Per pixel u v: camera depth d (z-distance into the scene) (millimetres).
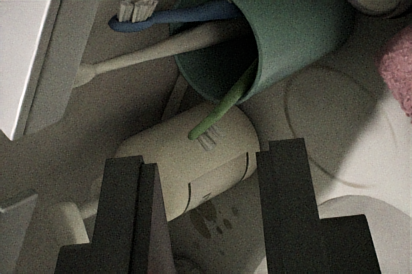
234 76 664
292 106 736
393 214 871
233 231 831
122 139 814
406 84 602
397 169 689
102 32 673
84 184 823
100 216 131
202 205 846
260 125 765
